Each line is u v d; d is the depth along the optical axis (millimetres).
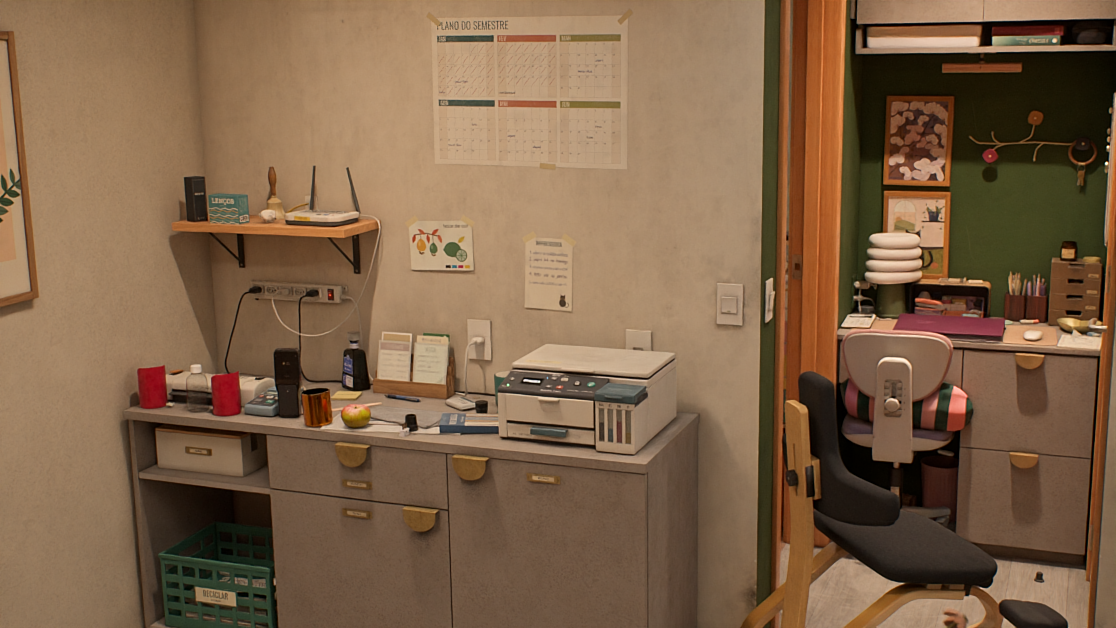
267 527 4431
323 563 3787
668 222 3738
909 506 4959
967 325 4755
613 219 3797
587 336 3896
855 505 3395
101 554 3927
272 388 3973
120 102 3888
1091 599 3673
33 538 3665
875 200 5134
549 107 3802
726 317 3722
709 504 3856
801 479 3522
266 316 4297
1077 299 4838
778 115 3757
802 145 4638
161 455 4028
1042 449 4614
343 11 3986
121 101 3892
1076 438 4565
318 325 4231
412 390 4047
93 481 3876
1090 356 4517
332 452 3703
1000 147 4930
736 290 3696
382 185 4050
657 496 3472
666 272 3769
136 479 4004
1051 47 4517
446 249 4009
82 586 3859
